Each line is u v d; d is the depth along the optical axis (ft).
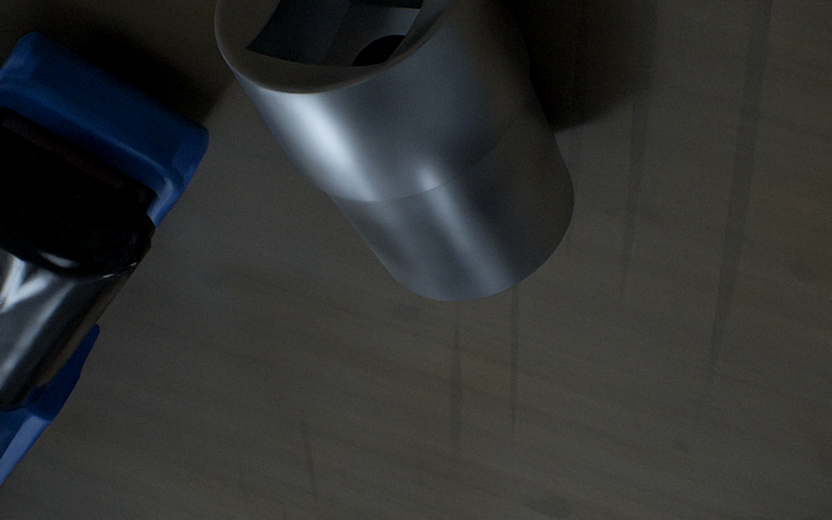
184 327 1.269
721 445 1.148
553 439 1.208
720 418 1.129
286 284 1.190
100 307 1.066
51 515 1.548
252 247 1.175
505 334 1.145
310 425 1.301
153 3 1.042
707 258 1.029
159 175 1.052
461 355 1.178
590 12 0.929
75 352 1.203
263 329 1.236
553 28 0.946
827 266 0.999
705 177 0.984
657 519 1.231
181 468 1.411
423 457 1.279
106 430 1.411
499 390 1.190
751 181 0.974
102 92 1.047
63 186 1.023
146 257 1.225
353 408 1.266
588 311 1.100
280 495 1.387
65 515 1.539
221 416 1.336
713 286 1.044
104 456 1.441
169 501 1.456
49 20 1.085
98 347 1.328
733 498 1.183
